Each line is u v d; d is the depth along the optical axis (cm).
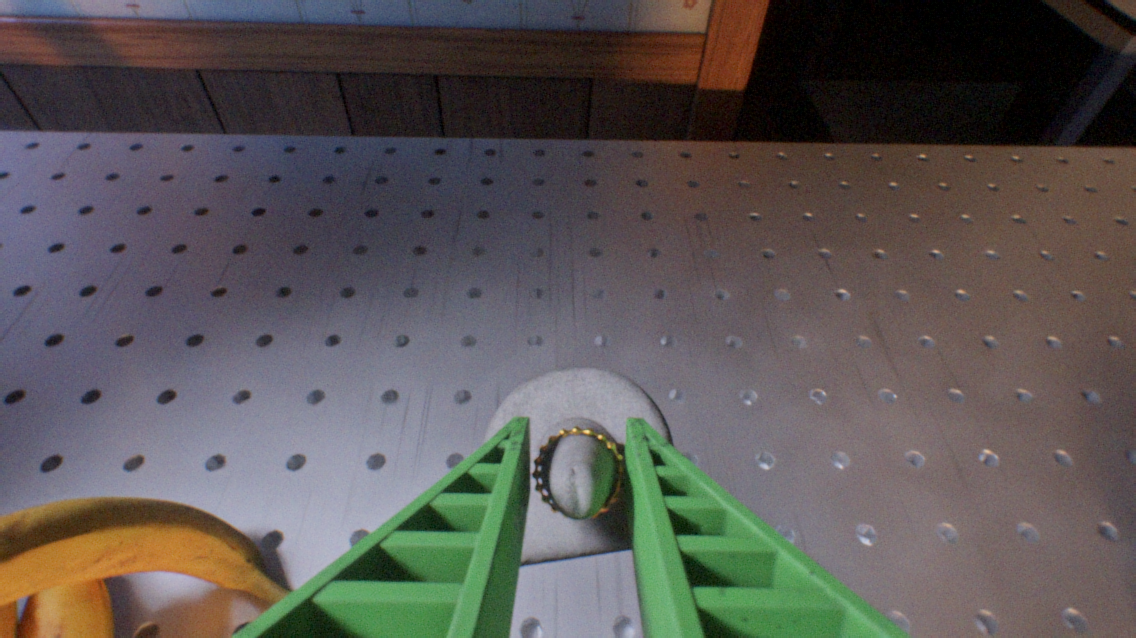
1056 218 58.3
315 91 79.5
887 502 38.5
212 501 37.1
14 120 82.2
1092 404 44.0
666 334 47.1
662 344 47.8
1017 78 256.1
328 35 72.8
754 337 47.2
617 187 59.4
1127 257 54.9
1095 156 65.8
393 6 71.5
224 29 72.2
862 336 47.6
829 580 7.6
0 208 54.5
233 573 32.2
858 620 7.0
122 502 29.0
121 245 52.1
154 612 32.9
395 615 7.3
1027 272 53.1
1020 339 47.9
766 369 45.2
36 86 78.6
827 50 244.7
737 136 230.9
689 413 42.4
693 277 51.4
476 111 81.9
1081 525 37.9
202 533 31.7
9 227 52.9
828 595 7.4
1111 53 97.8
